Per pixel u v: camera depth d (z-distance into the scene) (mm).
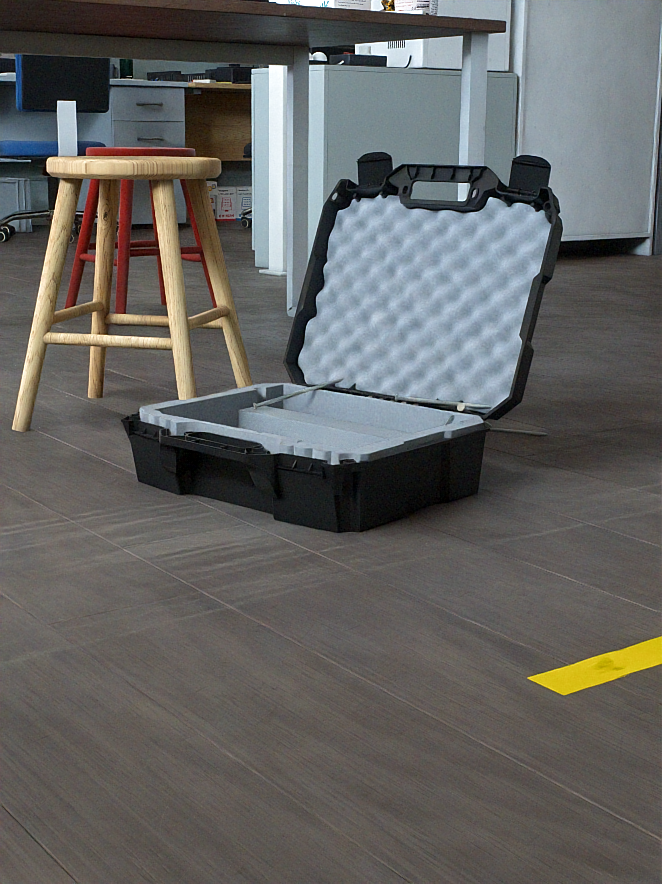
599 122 5385
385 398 2034
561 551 1631
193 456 1844
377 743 1112
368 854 941
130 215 3494
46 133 6918
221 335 3335
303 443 1728
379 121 4733
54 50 3138
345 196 2196
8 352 3048
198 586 1492
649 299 4160
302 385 2140
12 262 5119
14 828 971
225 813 996
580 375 2829
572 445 2189
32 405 2248
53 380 2712
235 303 3961
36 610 1413
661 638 1349
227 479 1817
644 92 5504
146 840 957
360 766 1072
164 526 1718
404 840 960
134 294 4155
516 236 1970
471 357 1980
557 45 5174
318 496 1688
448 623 1387
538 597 1468
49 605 1428
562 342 3279
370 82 4679
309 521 1713
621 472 2017
